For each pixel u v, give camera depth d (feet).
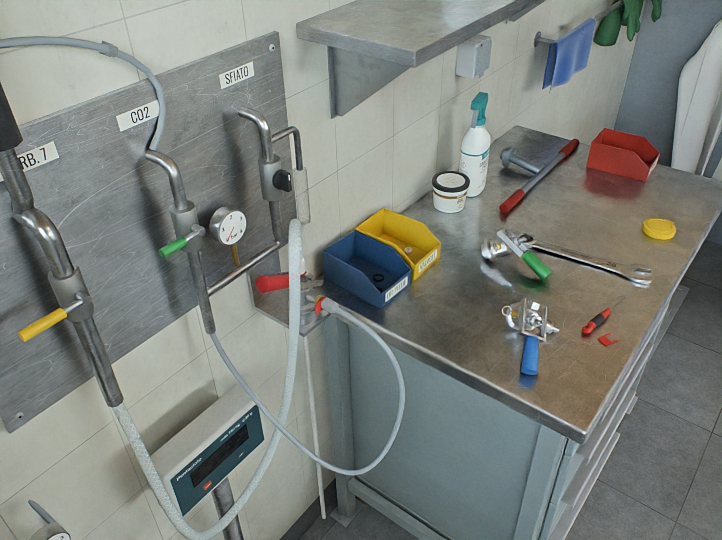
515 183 5.502
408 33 3.253
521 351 3.894
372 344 4.622
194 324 3.674
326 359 5.107
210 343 3.855
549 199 5.286
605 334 4.003
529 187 5.343
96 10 2.525
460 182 5.063
